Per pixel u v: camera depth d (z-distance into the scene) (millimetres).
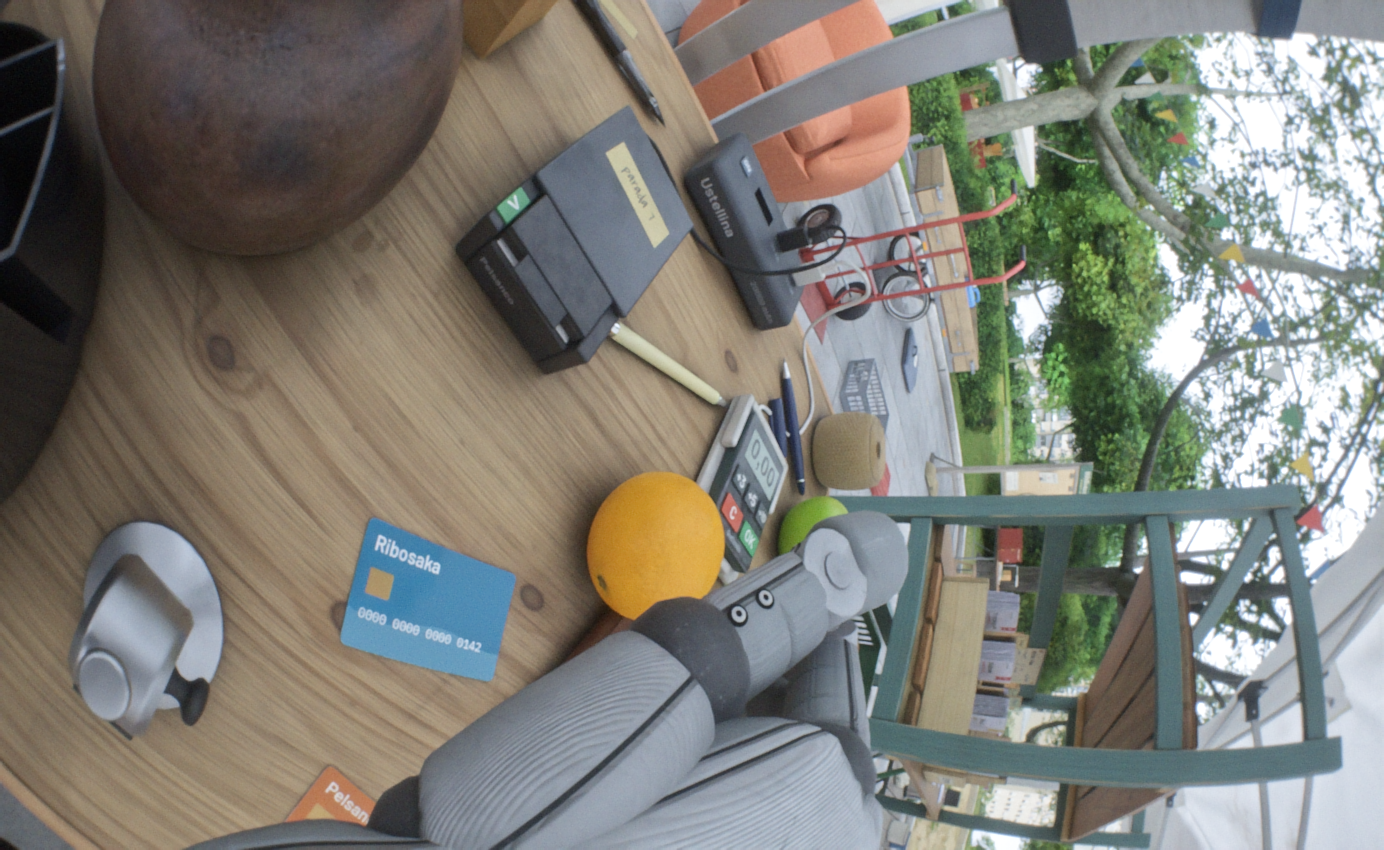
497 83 224
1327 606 338
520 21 214
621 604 236
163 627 74
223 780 103
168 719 89
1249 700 554
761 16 326
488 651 217
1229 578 387
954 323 3119
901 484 3631
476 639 212
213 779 99
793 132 1386
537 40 243
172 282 102
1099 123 3795
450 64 128
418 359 197
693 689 58
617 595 233
